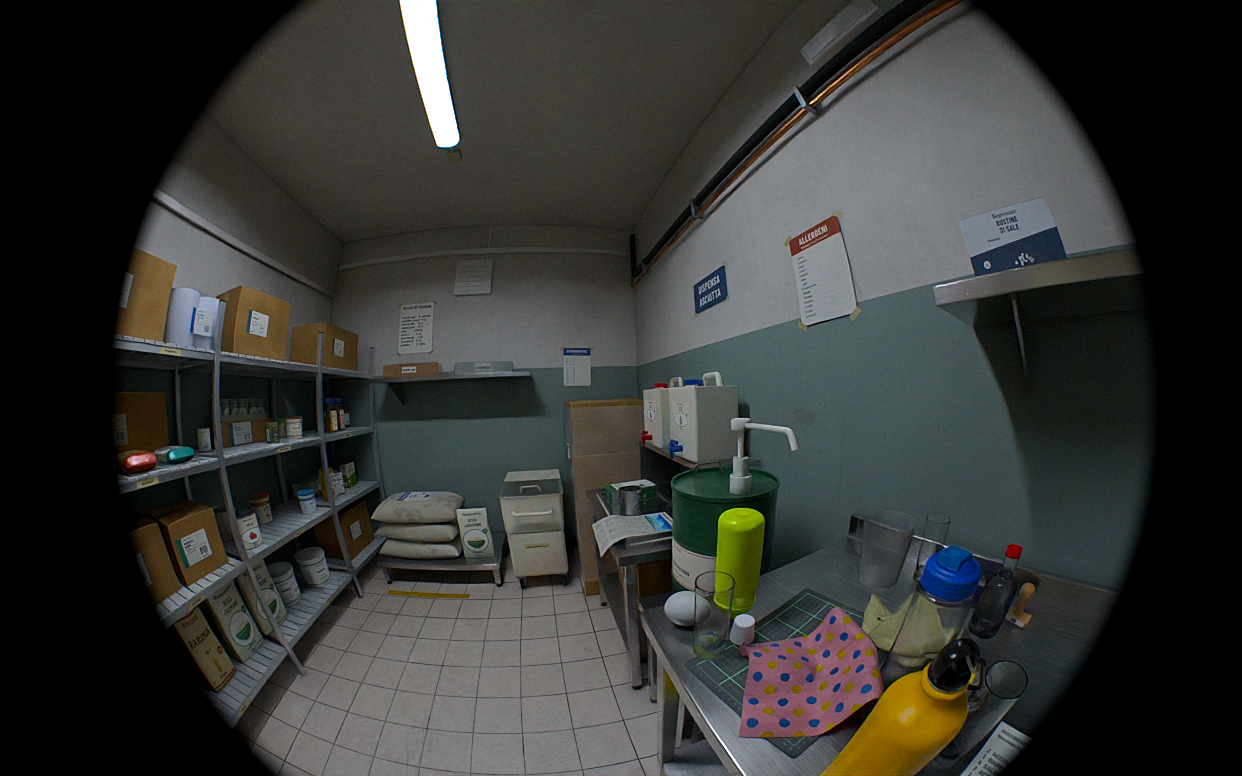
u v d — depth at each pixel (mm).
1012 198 188
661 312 1957
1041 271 118
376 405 1877
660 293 1954
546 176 1622
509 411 2205
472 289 2070
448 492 1909
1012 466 273
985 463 334
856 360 668
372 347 1820
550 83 879
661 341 1984
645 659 936
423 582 1578
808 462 846
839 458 730
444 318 2041
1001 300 198
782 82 638
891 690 94
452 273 2045
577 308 2347
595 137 1308
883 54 268
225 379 644
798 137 681
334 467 1701
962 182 282
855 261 624
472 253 2068
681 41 670
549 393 2293
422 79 594
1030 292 146
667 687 439
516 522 1645
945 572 165
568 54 722
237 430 654
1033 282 133
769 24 504
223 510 472
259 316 698
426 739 475
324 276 1526
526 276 2223
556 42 646
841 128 522
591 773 495
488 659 1032
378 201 1388
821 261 732
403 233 1887
